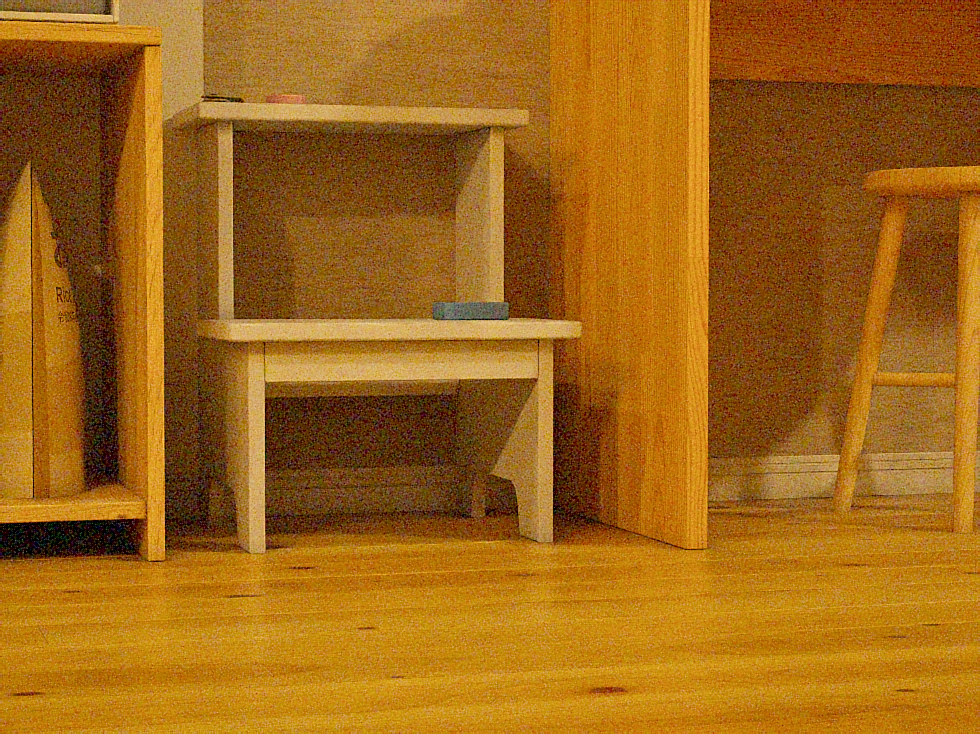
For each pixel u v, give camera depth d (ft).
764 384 9.400
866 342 8.828
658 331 7.882
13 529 8.271
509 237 9.021
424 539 7.955
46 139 8.434
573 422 8.801
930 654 5.532
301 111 8.086
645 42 7.972
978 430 9.727
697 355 7.629
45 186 8.440
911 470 9.619
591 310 8.575
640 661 5.429
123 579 6.901
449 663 5.401
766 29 9.224
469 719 4.718
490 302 7.991
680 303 7.674
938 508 9.028
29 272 7.387
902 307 9.587
